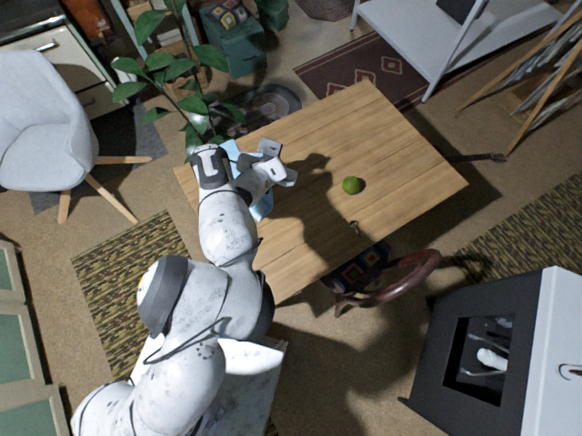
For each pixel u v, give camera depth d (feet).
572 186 6.434
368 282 4.240
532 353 2.586
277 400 4.814
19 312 4.901
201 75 7.131
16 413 3.847
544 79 7.287
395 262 4.041
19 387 4.229
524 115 6.825
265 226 3.422
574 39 5.287
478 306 3.697
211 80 7.700
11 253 5.415
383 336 5.210
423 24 7.493
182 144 6.872
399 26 7.459
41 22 4.590
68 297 5.464
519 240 5.926
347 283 4.044
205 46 3.469
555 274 2.731
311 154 3.830
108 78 6.081
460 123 7.149
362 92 4.270
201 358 1.222
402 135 3.959
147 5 6.126
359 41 8.306
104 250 5.815
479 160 6.718
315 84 7.635
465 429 2.986
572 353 2.461
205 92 7.530
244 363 2.748
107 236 5.949
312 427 4.668
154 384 1.194
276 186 3.637
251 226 1.566
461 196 6.343
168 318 1.214
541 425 2.258
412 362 5.045
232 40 6.660
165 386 1.163
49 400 4.390
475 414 2.940
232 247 1.440
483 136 6.993
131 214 5.983
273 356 2.772
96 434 1.428
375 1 7.867
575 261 5.755
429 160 3.798
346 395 4.845
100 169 6.581
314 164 3.768
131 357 5.049
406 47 7.145
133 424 1.254
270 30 8.506
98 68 5.833
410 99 7.437
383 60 8.001
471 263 5.733
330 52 8.120
